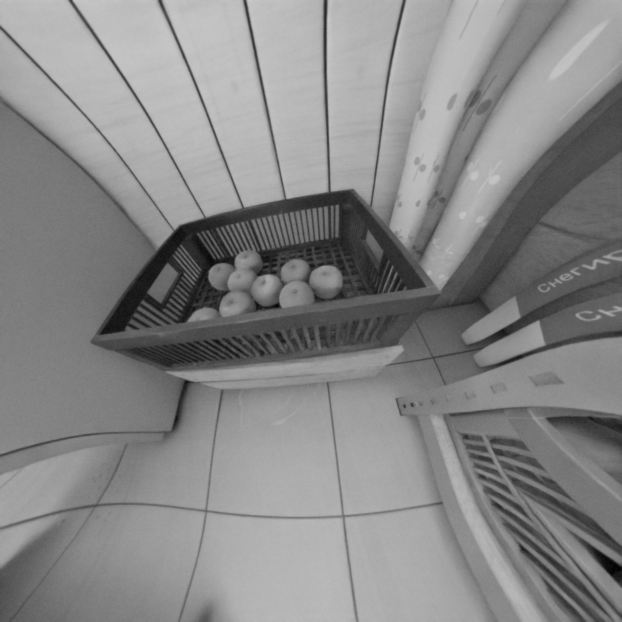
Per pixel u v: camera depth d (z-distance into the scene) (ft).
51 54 0.540
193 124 0.678
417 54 0.552
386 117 0.710
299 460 1.024
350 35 0.515
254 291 0.887
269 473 0.991
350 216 1.049
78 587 0.778
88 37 0.514
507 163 0.462
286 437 1.120
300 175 0.941
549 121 0.390
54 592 0.790
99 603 0.740
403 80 0.600
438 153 0.580
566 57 0.353
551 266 0.929
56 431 0.565
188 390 1.410
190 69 0.548
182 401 1.352
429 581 0.631
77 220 0.700
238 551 0.744
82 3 0.487
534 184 0.738
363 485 0.890
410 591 0.624
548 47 0.365
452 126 0.504
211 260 1.280
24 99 0.604
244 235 1.159
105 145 0.686
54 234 0.624
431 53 0.554
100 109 0.606
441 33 0.416
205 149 0.775
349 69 0.573
